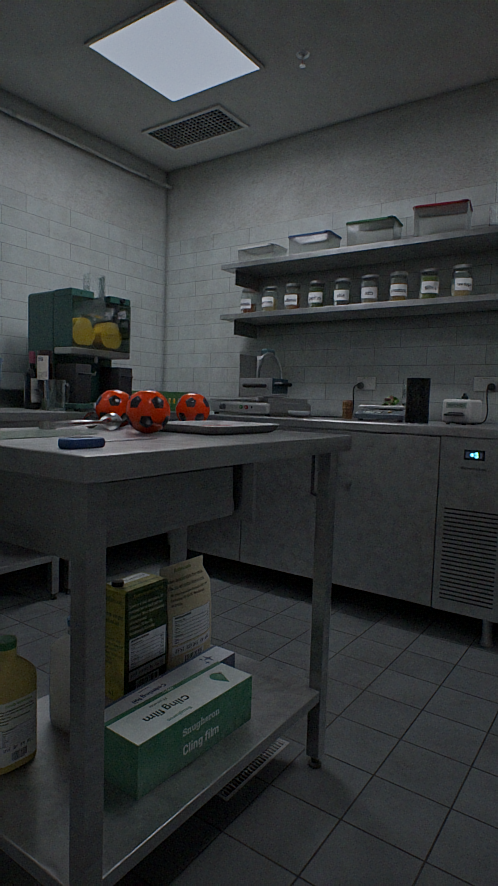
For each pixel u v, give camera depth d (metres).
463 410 2.508
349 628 2.455
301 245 3.437
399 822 1.324
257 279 3.602
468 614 2.290
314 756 1.502
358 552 2.559
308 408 3.252
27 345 3.227
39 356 2.836
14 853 0.951
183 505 1.125
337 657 2.172
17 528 1.005
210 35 2.481
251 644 2.265
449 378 2.964
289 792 1.414
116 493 0.978
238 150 3.651
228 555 2.997
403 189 3.058
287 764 1.523
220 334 3.830
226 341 3.803
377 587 2.514
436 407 3.011
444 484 2.321
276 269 3.370
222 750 1.222
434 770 1.517
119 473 0.818
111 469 0.806
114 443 0.980
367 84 2.851
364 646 2.278
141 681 1.418
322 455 1.446
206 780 1.125
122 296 3.778
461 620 2.586
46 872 0.899
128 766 1.071
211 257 3.843
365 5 2.286
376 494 2.496
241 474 1.266
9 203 3.077
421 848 1.248
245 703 1.322
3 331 3.102
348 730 1.690
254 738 1.269
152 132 3.419
